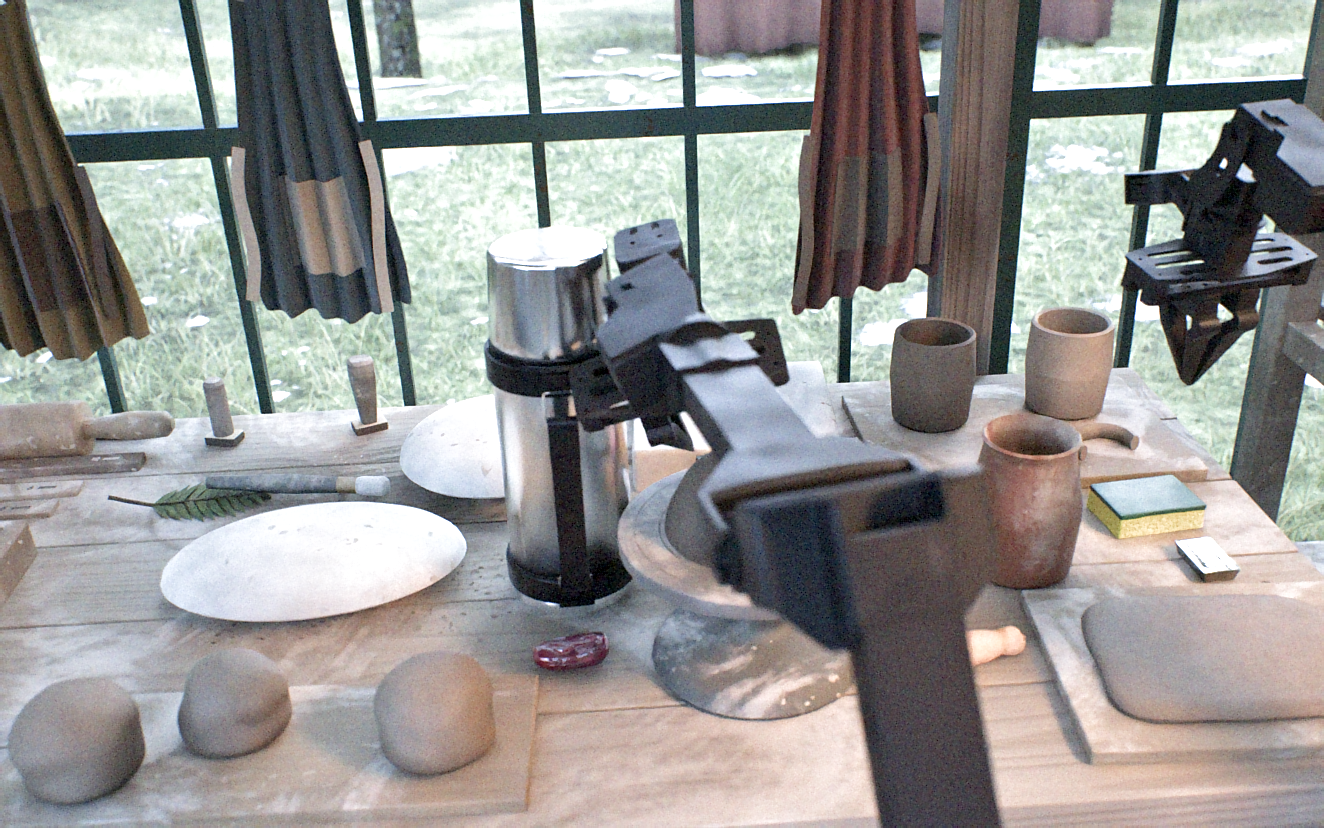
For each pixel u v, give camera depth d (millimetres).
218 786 835
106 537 1148
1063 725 879
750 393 635
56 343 1273
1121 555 1067
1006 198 1462
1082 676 907
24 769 802
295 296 1267
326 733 879
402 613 1026
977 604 1011
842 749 865
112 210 5000
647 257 879
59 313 1268
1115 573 1044
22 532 1095
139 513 1185
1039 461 975
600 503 979
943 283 1349
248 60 1171
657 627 997
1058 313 1288
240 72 1168
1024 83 1404
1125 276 973
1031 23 1375
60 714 809
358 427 1310
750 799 825
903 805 454
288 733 880
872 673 456
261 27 1156
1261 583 1003
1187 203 996
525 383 922
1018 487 987
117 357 3735
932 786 457
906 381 1234
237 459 1276
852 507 484
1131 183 1034
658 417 896
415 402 1554
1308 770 832
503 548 1109
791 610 472
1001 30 1234
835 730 882
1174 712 860
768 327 884
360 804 815
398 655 976
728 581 521
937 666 462
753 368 662
